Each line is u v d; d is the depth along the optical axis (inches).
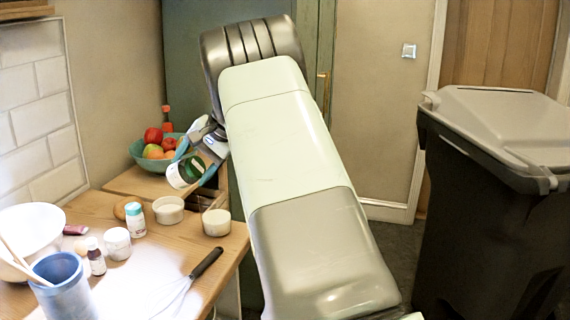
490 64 86.69
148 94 55.05
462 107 52.83
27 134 33.74
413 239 94.97
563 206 42.31
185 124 59.46
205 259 30.99
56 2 34.73
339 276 7.80
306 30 56.12
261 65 12.17
